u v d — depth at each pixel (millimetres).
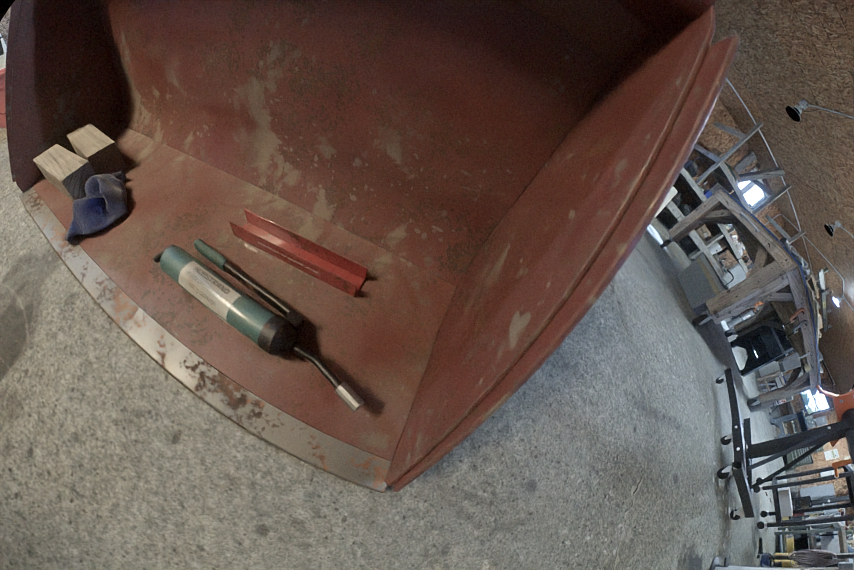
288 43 246
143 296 273
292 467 288
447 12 194
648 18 109
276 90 318
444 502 340
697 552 412
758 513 750
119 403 197
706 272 1556
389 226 491
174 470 204
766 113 1171
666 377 825
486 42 215
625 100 155
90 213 225
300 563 215
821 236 1336
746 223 1085
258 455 275
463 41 221
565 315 152
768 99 978
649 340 896
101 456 146
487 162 355
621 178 135
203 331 306
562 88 233
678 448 640
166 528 155
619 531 396
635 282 1138
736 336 3471
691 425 758
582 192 184
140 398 221
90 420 156
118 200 276
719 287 1396
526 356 174
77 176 205
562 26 171
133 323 248
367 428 348
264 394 310
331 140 391
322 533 253
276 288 397
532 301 193
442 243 500
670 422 690
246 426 277
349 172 436
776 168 1676
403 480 266
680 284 1834
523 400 498
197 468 223
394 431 361
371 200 471
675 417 722
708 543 448
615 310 866
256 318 307
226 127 391
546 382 546
